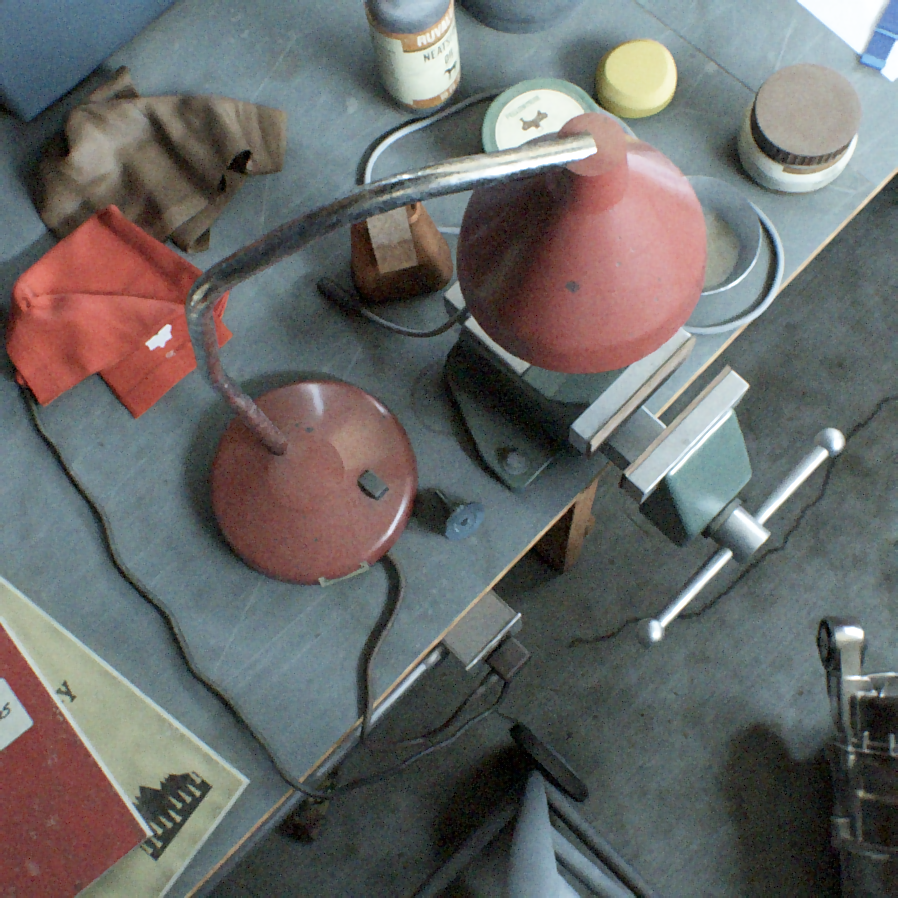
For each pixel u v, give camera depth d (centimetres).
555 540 158.0
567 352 59.3
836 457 182.9
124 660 88.9
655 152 60.1
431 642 87.2
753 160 91.3
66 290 96.4
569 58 98.5
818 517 180.8
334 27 101.3
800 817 170.1
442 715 178.4
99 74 102.3
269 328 94.8
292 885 174.1
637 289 56.9
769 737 173.3
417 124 97.6
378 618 88.0
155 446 93.1
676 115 96.3
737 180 94.3
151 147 98.7
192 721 87.3
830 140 87.7
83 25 96.2
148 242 94.9
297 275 95.7
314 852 175.0
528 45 99.2
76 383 93.6
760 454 184.1
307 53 100.9
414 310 94.0
